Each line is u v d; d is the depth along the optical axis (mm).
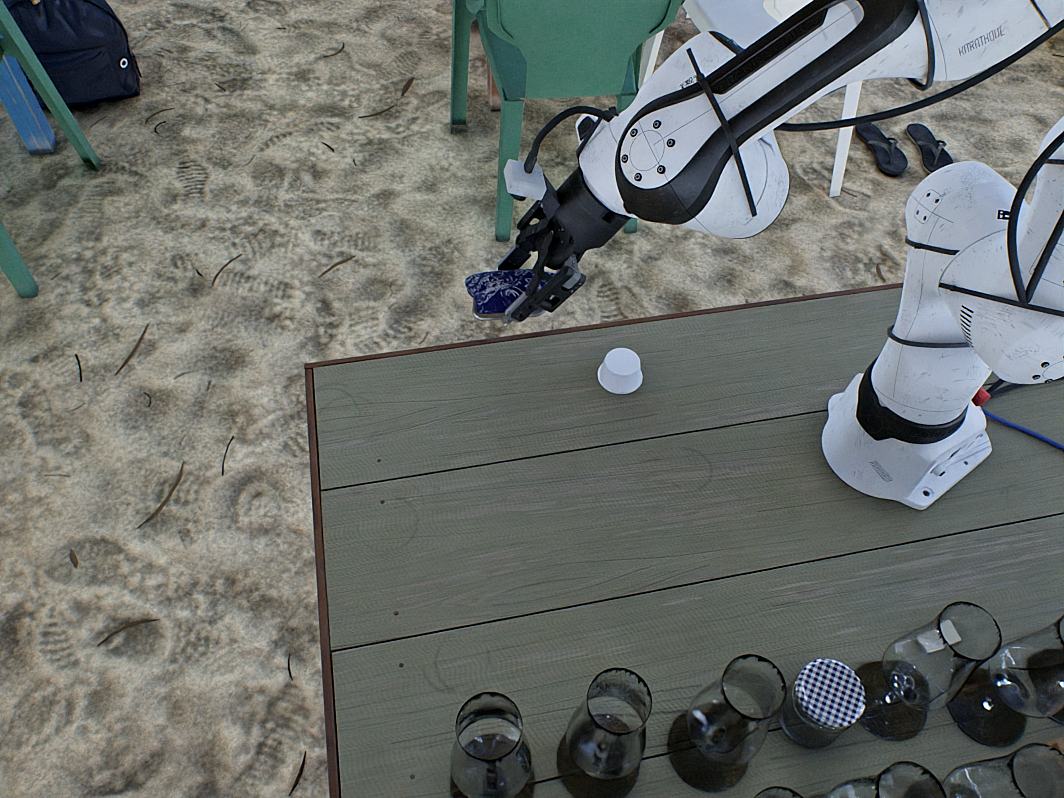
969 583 1002
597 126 818
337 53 2891
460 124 2685
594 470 1073
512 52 2201
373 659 920
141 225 2371
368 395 1127
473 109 2741
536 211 937
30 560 1772
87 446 1940
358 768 854
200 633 1692
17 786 1515
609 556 1003
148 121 2634
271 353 2115
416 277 2289
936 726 902
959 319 818
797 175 2612
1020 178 2649
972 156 2709
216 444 1954
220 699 1617
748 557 1010
